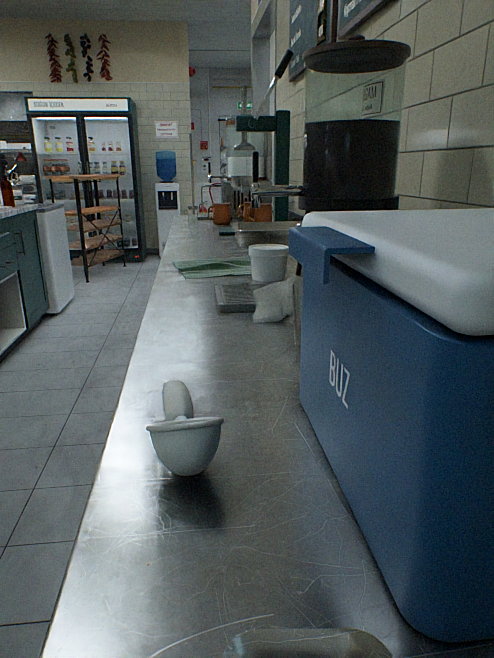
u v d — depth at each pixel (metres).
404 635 0.295
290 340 0.797
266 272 1.196
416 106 1.105
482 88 0.857
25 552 1.566
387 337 0.305
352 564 0.348
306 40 1.982
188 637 0.295
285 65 1.860
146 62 6.169
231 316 0.928
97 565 0.349
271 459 0.474
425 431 0.260
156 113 6.366
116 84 6.210
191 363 0.708
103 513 0.402
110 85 6.206
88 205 6.025
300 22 2.070
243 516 0.397
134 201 6.074
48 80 6.113
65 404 2.546
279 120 1.953
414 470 0.274
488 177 0.850
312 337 0.502
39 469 1.997
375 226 0.392
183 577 0.338
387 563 0.321
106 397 2.619
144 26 6.044
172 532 0.380
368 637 0.264
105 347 3.350
